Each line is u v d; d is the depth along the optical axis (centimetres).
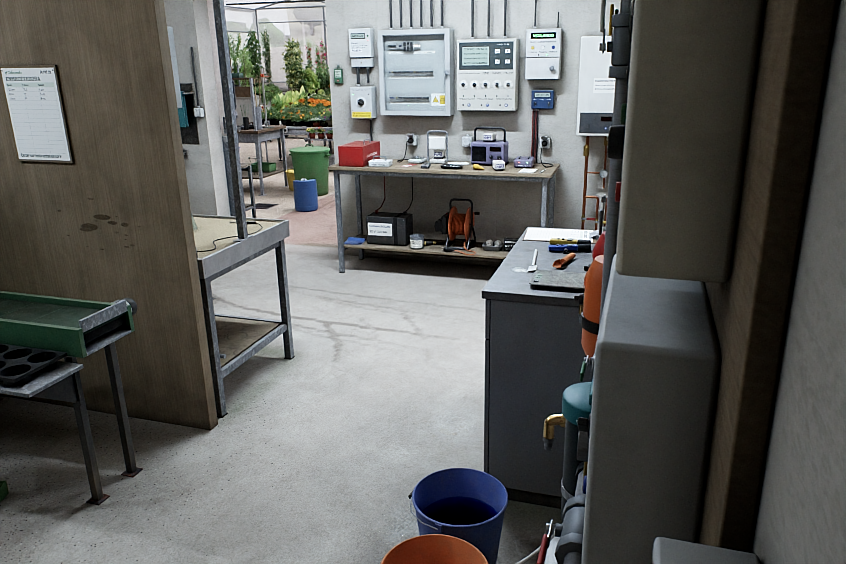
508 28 491.8
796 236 37.0
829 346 30.2
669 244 48.8
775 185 36.5
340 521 250.6
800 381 34.7
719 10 43.5
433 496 232.1
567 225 522.5
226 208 628.3
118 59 268.2
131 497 266.4
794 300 37.5
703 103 45.4
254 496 265.8
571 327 231.1
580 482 102.6
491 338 241.4
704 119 45.7
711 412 50.8
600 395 52.9
